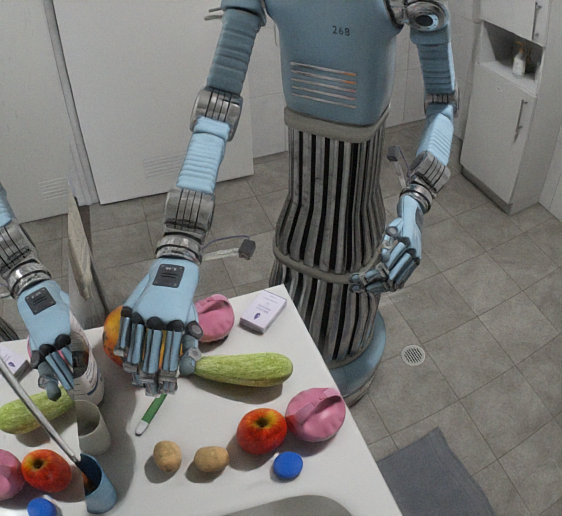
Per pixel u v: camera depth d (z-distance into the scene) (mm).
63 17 2073
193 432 607
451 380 1358
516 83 1837
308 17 886
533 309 1515
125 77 2273
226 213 2426
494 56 2079
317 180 1053
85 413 601
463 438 1137
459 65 2618
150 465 560
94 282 1639
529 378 1246
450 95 958
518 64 1856
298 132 1032
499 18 1821
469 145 2261
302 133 1054
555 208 1949
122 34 2169
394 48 922
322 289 1155
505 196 2011
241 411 632
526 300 1567
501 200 2104
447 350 1478
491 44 2038
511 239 1904
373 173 1052
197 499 505
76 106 2293
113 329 687
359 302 1172
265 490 506
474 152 2226
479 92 2098
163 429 616
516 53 2065
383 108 954
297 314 791
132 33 2176
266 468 538
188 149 796
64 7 2052
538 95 1698
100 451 572
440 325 1590
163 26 2189
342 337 1210
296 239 1144
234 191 2587
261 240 2212
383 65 877
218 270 2070
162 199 2596
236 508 487
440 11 744
